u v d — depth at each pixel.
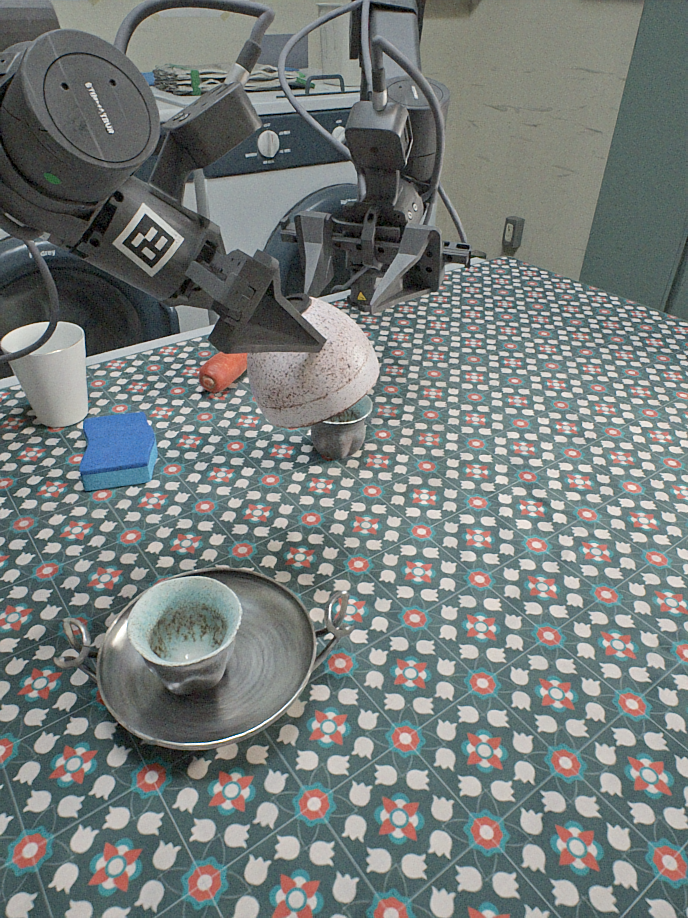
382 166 0.540
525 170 2.543
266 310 0.399
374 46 0.471
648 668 0.486
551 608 0.533
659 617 0.527
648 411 0.791
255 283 0.359
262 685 0.454
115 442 0.669
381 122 0.500
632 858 0.378
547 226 2.545
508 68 2.456
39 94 0.277
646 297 1.825
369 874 0.369
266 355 0.443
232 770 0.417
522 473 0.683
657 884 0.368
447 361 0.889
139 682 0.451
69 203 0.324
